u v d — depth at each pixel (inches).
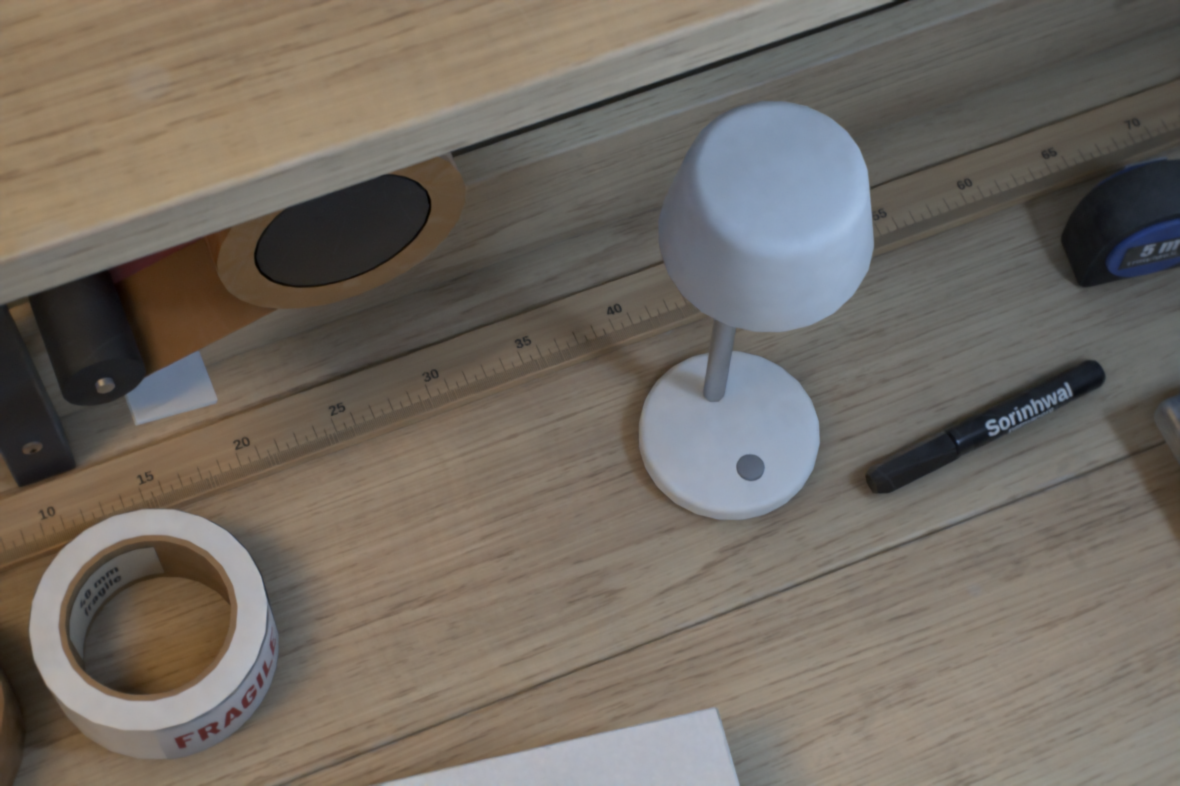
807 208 34.62
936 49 45.15
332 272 36.52
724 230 34.51
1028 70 47.58
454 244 44.35
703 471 43.16
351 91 21.02
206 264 37.48
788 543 43.20
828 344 45.08
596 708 41.73
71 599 40.70
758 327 35.90
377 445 44.02
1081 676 42.08
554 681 41.97
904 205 46.18
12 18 21.35
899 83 45.80
